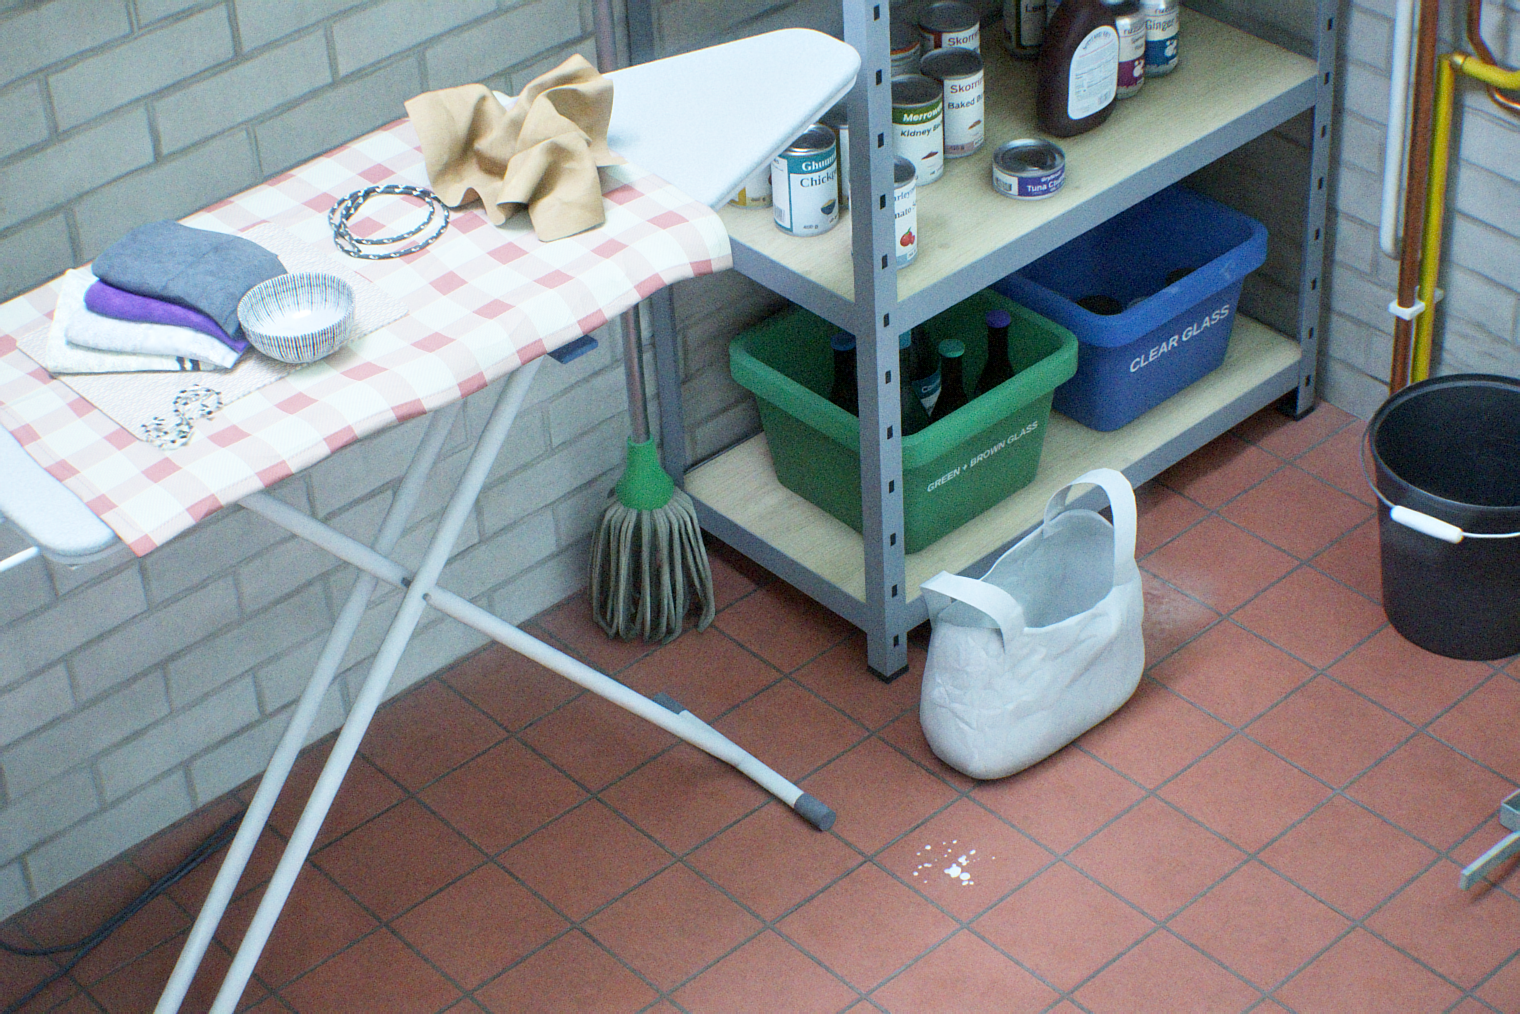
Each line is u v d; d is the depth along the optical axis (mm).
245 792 3547
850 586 3643
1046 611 3629
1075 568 3602
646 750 3570
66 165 3020
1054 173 3513
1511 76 3524
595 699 3651
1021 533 3707
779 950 3290
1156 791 3463
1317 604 3722
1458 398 3673
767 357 3760
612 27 3287
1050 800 3461
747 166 2917
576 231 2820
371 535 3535
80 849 3426
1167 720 3562
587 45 3441
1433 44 3563
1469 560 3508
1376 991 3188
